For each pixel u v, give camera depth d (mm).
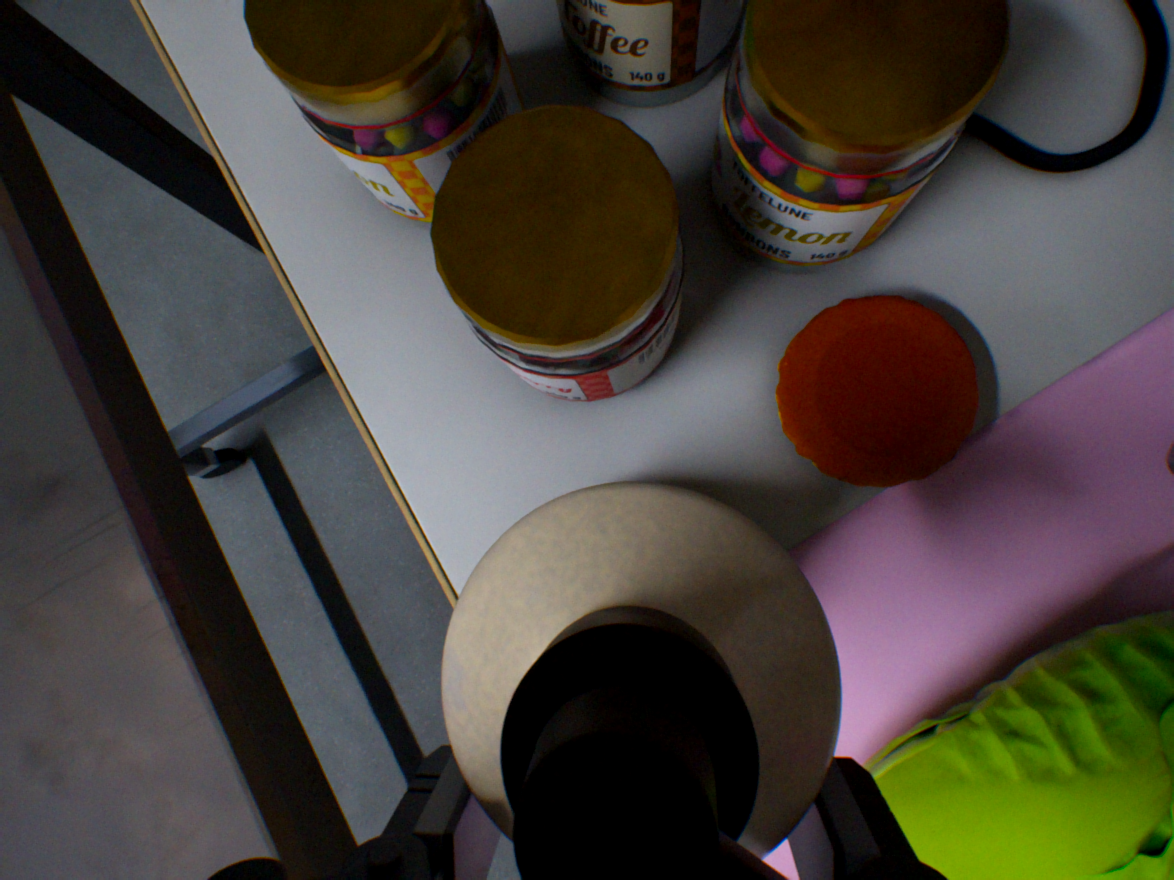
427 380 249
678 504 112
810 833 111
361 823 1116
